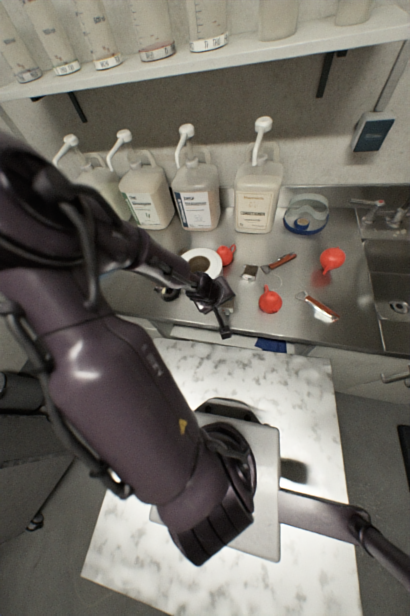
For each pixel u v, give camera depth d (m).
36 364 0.112
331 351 0.670
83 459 0.125
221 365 0.595
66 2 0.535
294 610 0.360
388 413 1.182
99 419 0.116
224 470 0.195
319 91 0.566
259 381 0.558
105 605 0.965
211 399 0.511
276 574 0.383
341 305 0.611
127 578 0.407
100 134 0.799
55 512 1.169
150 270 0.223
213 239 0.835
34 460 0.954
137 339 0.142
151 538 0.432
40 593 1.015
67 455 1.152
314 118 0.624
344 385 1.007
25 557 1.090
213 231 0.860
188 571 0.401
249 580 0.384
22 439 1.040
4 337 1.419
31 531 1.097
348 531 0.282
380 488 1.032
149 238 0.202
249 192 0.674
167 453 0.139
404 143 0.629
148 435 0.130
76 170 0.961
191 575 0.397
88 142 0.836
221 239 0.829
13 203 0.086
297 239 0.770
